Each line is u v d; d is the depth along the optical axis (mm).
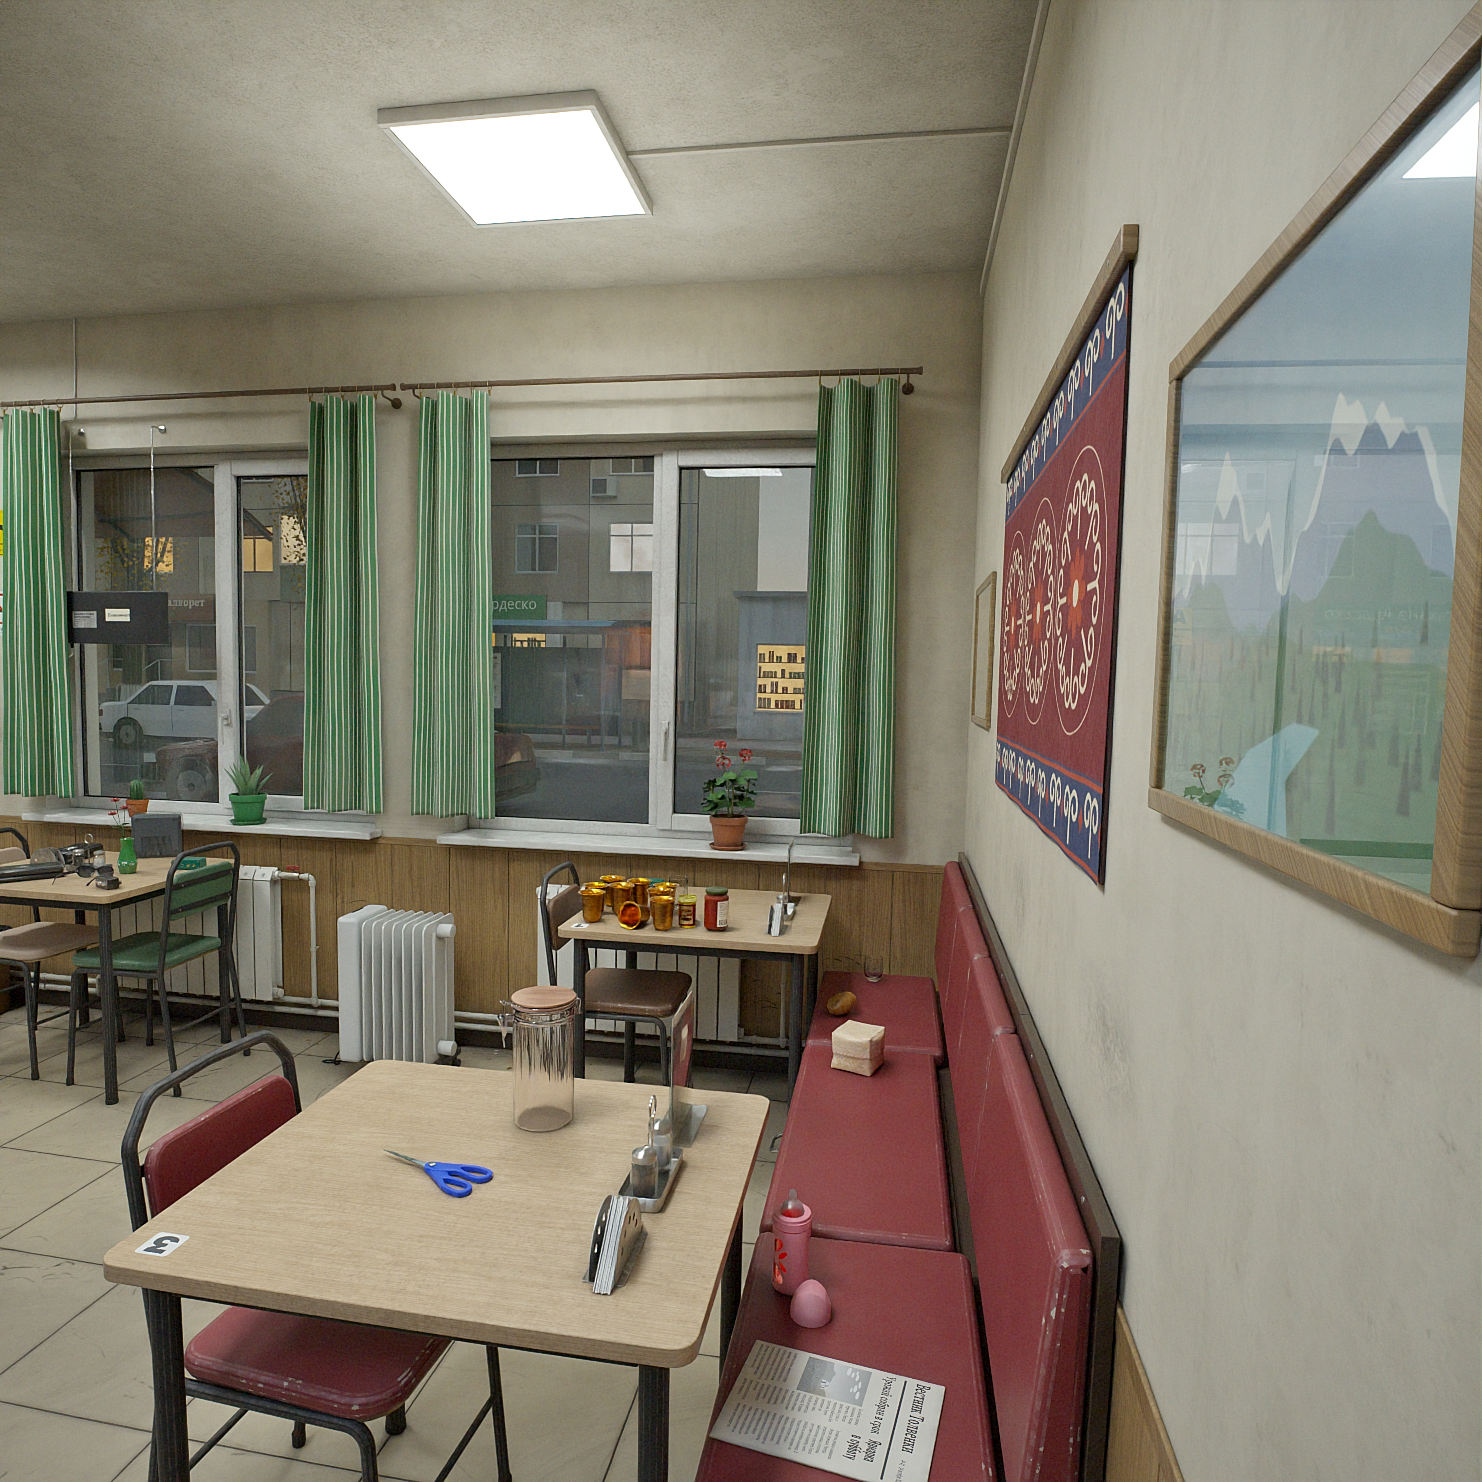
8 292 3691
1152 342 1044
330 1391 1361
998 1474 1312
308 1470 1778
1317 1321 570
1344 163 554
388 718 3869
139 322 3927
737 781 3542
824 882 3623
